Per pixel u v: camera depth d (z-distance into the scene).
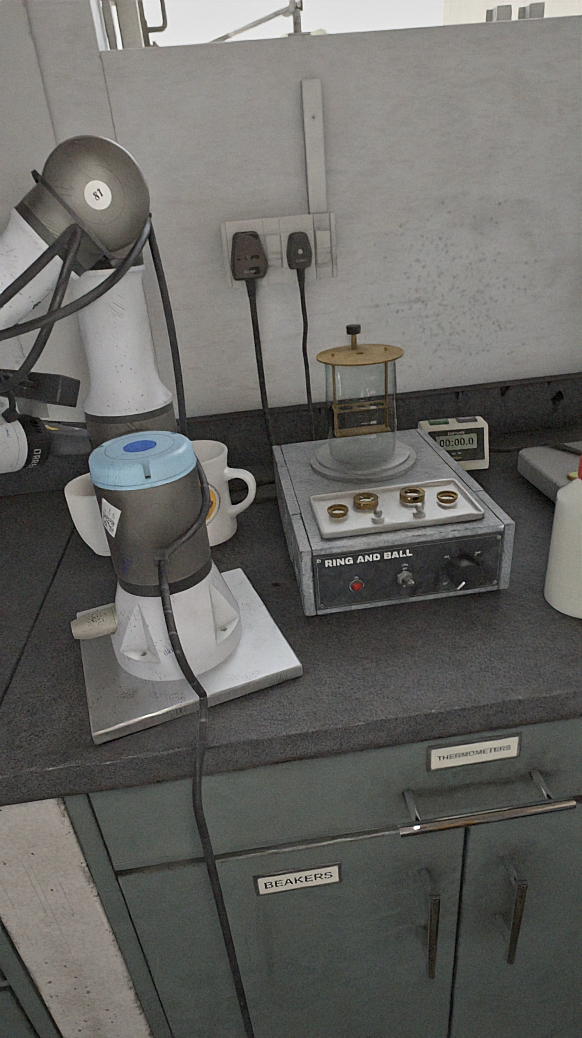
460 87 0.845
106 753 0.502
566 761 0.603
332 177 0.877
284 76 0.816
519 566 0.696
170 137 0.832
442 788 0.599
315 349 0.987
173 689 0.542
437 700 0.524
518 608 0.628
